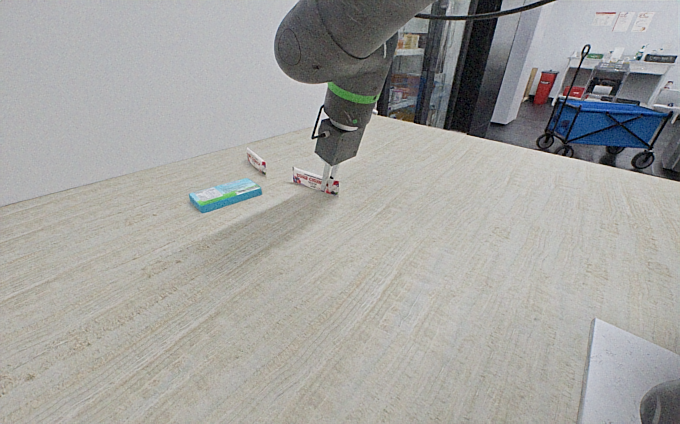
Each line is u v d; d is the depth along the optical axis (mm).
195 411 322
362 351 391
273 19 980
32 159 665
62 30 629
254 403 332
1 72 587
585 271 545
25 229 587
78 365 360
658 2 5105
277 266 524
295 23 378
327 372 365
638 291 506
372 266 534
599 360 380
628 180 917
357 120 575
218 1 836
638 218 718
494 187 836
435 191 800
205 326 414
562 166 997
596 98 5877
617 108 3368
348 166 925
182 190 750
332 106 566
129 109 768
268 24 973
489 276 523
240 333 407
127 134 784
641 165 3219
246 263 527
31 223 605
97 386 341
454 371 372
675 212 752
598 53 5772
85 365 361
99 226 605
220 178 817
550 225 676
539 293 493
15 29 581
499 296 484
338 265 532
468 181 864
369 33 345
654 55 5045
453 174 904
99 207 667
